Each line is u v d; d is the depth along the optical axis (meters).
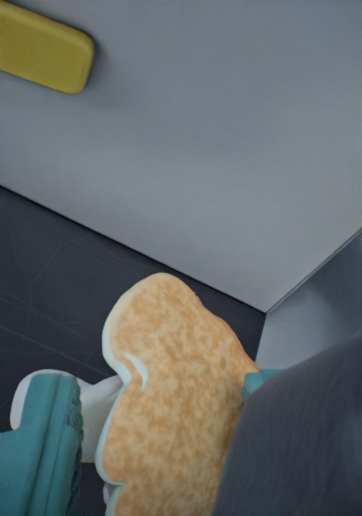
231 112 0.264
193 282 0.349
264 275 0.329
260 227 0.306
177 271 0.349
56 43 0.254
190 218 0.315
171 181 0.301
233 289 0.344
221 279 0.341
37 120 0.297
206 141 0.278
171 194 0.307
